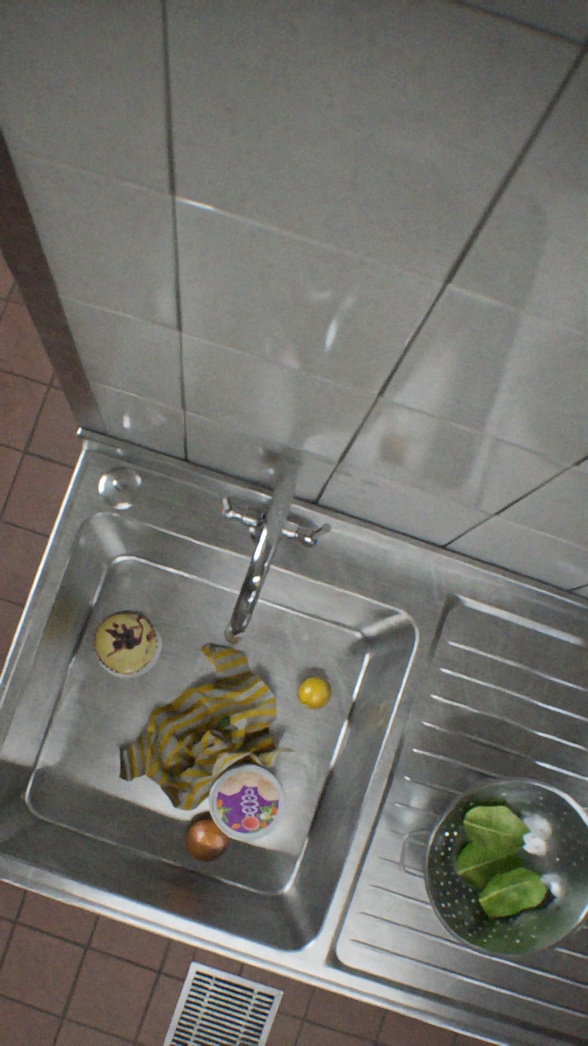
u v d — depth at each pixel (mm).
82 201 550
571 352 532
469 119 365
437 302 532
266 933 1181
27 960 1981
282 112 403
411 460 830
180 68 394
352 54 350
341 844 1180
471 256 469
